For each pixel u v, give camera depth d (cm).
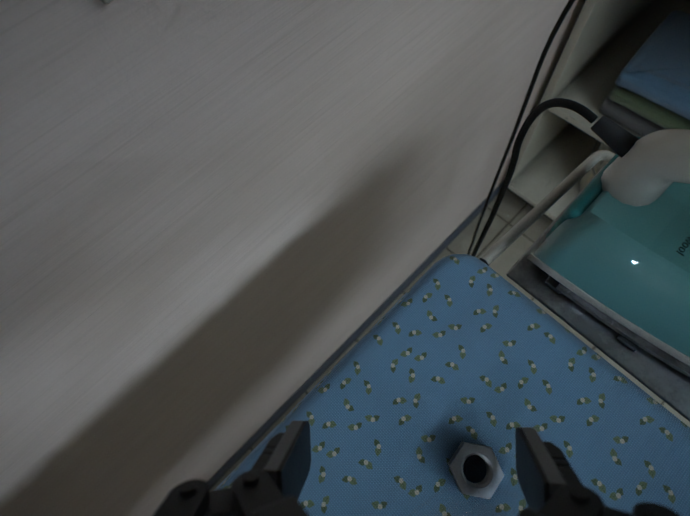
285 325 72.3
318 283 70.7
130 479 66.0
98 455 52.9
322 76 37.3
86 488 56.5
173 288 41.6
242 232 44.1
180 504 12.3
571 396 29.8
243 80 31.1
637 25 102.6
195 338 51.6
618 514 11.9
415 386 30.9
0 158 22.5
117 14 22.1
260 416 100.8
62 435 44.1
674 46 81.4
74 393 40.9
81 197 27.6
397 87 48.0
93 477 55.9
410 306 33.4
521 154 111.9
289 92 35.5
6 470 40.9
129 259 34.5
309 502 28.3
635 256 26.9
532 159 126.8
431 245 116.9
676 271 25.9
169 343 47.9
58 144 24.3
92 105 24.3
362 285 91.7
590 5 72.0
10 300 28.7
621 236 27.1
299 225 52.4
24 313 30.3
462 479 26.8
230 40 28.1
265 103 34.3
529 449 14.6
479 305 33.0
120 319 38.7
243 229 43.9
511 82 76.3
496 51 62.1
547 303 33.7
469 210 124.0
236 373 70.0
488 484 26.5
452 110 64.5
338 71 38.5
